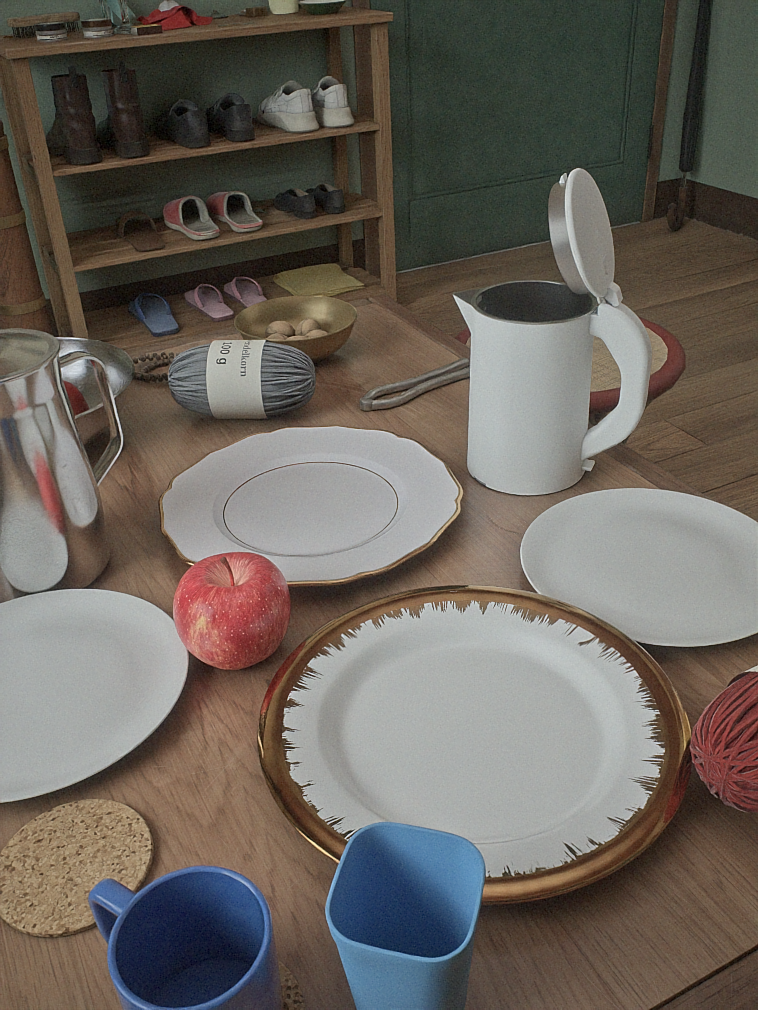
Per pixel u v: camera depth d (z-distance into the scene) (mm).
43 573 732
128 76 1926
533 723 611
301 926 504
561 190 743
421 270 2753
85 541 747
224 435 985
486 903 486
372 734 610
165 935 455
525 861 505
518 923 500
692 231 2960
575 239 726
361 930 450
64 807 572
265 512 838
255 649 650
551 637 663
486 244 2823
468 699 632
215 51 2235
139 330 2252
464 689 640
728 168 2877
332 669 643
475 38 2520
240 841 552
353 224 2603
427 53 2478
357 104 2449
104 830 557
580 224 734
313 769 568
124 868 534
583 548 768
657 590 716
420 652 675
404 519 807
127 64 2161
